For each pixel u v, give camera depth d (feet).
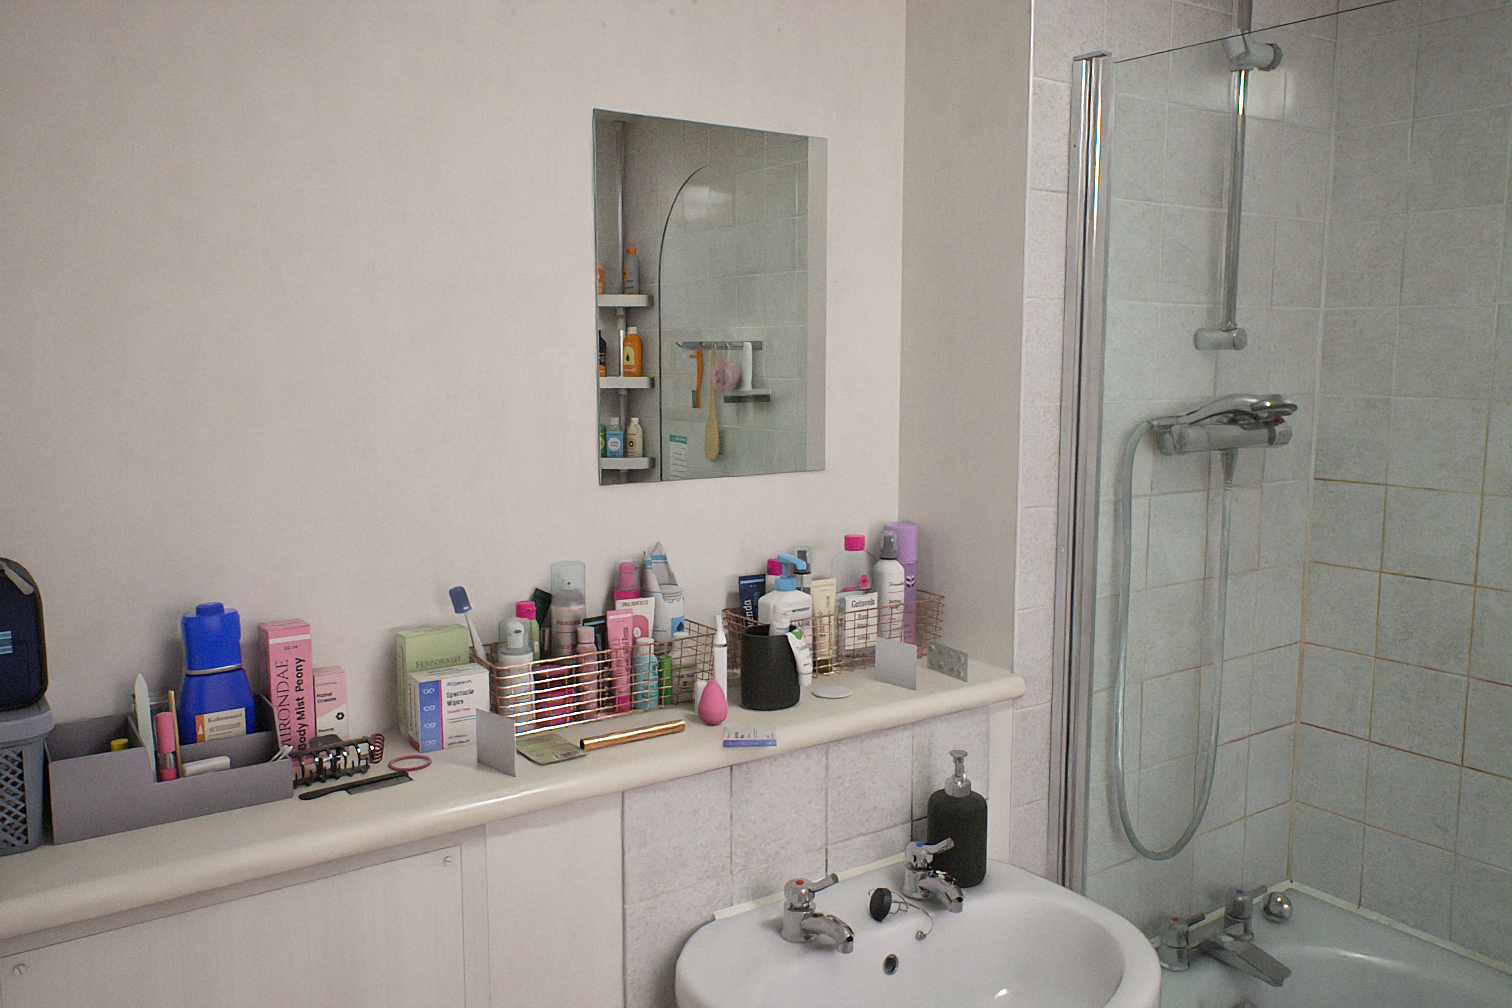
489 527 5.159
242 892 3.880
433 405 4.962
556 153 5.161
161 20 4.259
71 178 4.152
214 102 4.381
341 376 4.738
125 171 4.242
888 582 6.008
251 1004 3.936
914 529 6.196
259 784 4.178
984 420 5.924
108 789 3.912
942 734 5.612
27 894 3.506
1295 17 6.655
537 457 5.254
